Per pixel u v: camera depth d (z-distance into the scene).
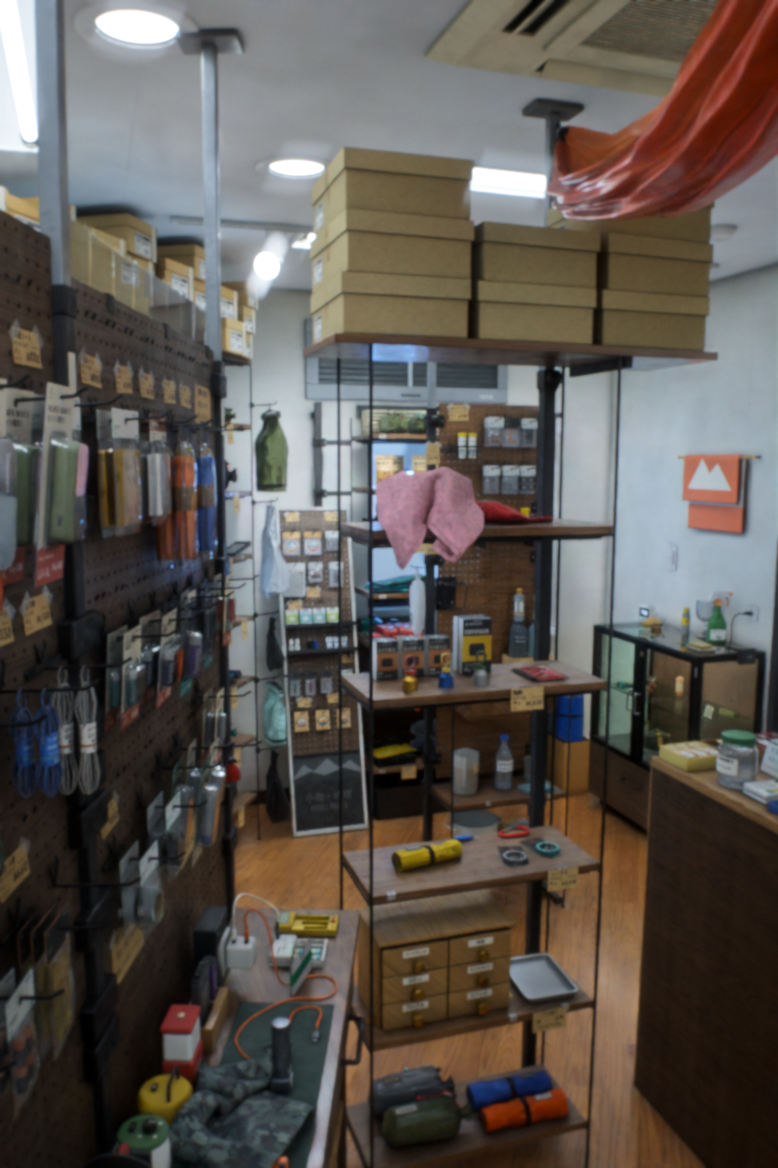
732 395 3.957
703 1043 2.173
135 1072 1.314
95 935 1.104
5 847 0.903
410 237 1.719
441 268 1.747
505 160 2.442
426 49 1.773
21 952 0.897
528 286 1.803
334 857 3.958
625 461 4.785
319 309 1.886
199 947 1.549
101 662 1.178
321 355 1.911
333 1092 1.325
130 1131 1.106
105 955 1.192
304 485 4.437
